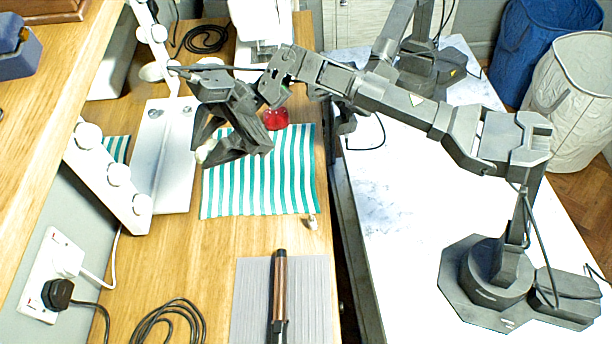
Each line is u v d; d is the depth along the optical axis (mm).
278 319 746
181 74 460
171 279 844
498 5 2081
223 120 628
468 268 785
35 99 369
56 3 424
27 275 642
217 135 1072
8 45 362
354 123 884
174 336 775
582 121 1569
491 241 809
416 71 1104
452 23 2136
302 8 2030
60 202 737
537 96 1749
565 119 1604
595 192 1782
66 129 371
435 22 2125
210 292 823
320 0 2000
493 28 2193
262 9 987
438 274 858
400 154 1053
